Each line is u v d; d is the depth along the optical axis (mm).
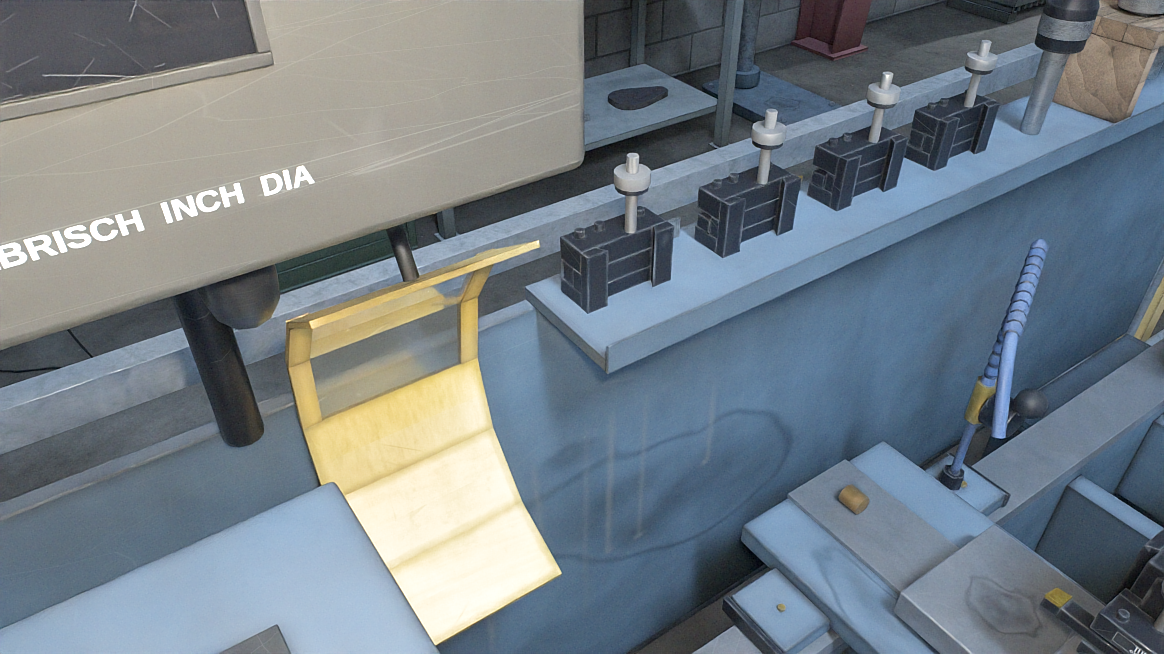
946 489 931
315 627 425
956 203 770
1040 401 819
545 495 806
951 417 1301
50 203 232
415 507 636
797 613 826
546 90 305
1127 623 618
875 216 758
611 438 820
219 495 589
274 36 243
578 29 300
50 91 218
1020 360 1346
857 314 973
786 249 716
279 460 603
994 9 5184
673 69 4490
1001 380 632
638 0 3943
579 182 3586
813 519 896
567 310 648
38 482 2268
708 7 4414
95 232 242
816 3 4810
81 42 217
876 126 752
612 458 838
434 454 647
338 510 484
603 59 4198
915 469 954
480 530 654
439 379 630
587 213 919
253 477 598
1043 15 824
